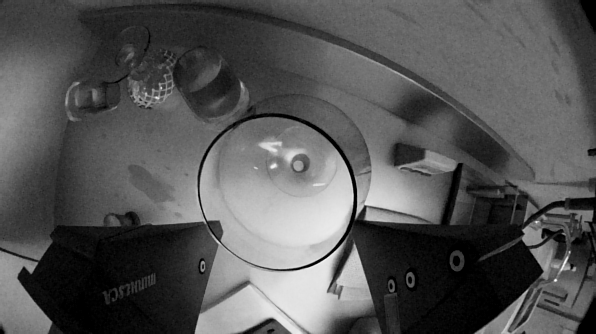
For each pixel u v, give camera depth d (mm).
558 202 169
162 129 278
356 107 302
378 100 287
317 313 282
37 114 168
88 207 258
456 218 286
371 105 304
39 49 117
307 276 284
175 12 190
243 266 278
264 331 249
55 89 200
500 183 326
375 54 203
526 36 63
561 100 70
